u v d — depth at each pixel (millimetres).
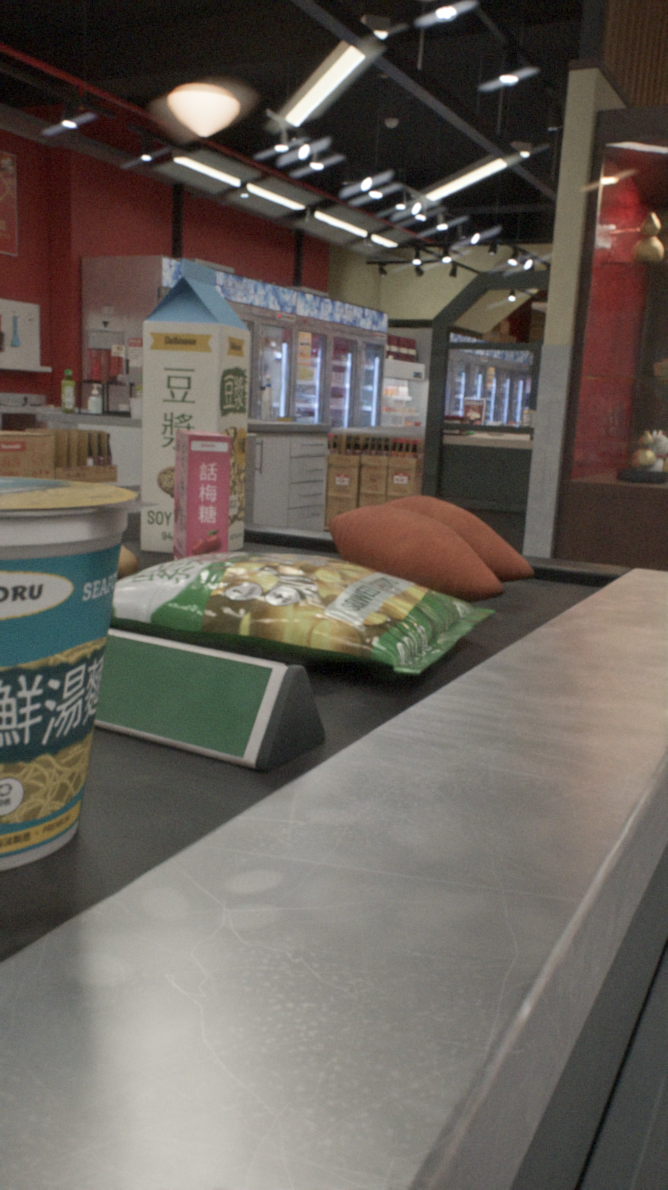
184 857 270
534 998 216
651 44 3372
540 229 11322
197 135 7175
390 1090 183
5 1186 158
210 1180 160
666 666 508
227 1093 180
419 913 247
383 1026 202
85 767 303
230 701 380
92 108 5820
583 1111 352
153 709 393
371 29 4285
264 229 9989
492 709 418
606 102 2926
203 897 249
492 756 361
